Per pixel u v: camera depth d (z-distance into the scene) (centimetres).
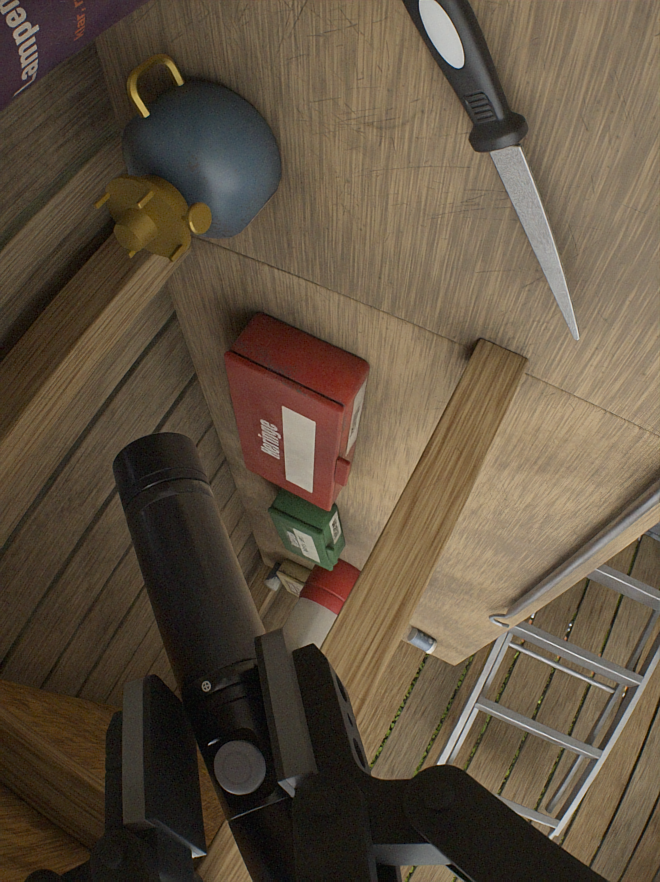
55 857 26.8
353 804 9.4
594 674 187.4
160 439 16.6
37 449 57.7
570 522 62.2
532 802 170.0
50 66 24.6
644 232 31.3
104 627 88.6
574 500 58.3
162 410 78.4
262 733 12.8
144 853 9.6
